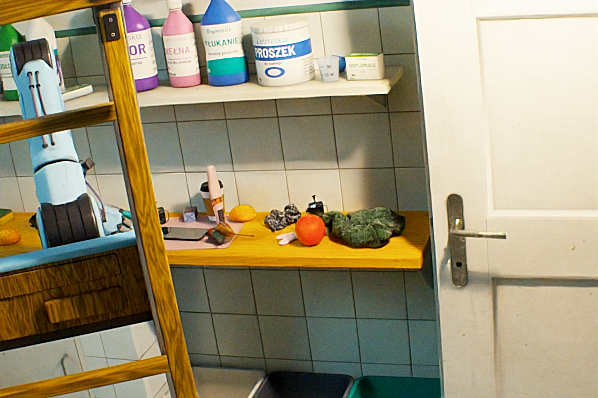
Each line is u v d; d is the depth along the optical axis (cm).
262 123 236.3
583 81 174.6
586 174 181.4
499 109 182.9
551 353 199.4
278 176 240.7
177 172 250.1
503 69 179.5
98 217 169.2
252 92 209.7
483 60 180.1
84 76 248.0
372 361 253.4
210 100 213.7
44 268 160.0
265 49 209.4
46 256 159.3
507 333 201.4
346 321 251.1
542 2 170.3
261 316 259.2
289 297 253.8
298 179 239.2
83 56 245.5
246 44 229.4
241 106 236.3
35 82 181.3
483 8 174.9
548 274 191.1
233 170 244.4
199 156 245.8
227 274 257.4
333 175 235.6
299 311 254.6
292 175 239.3
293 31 207.6
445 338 205.8
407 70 219.0
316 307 252.3
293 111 232.3
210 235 233.2
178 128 244.6
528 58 176.8
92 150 256.1
